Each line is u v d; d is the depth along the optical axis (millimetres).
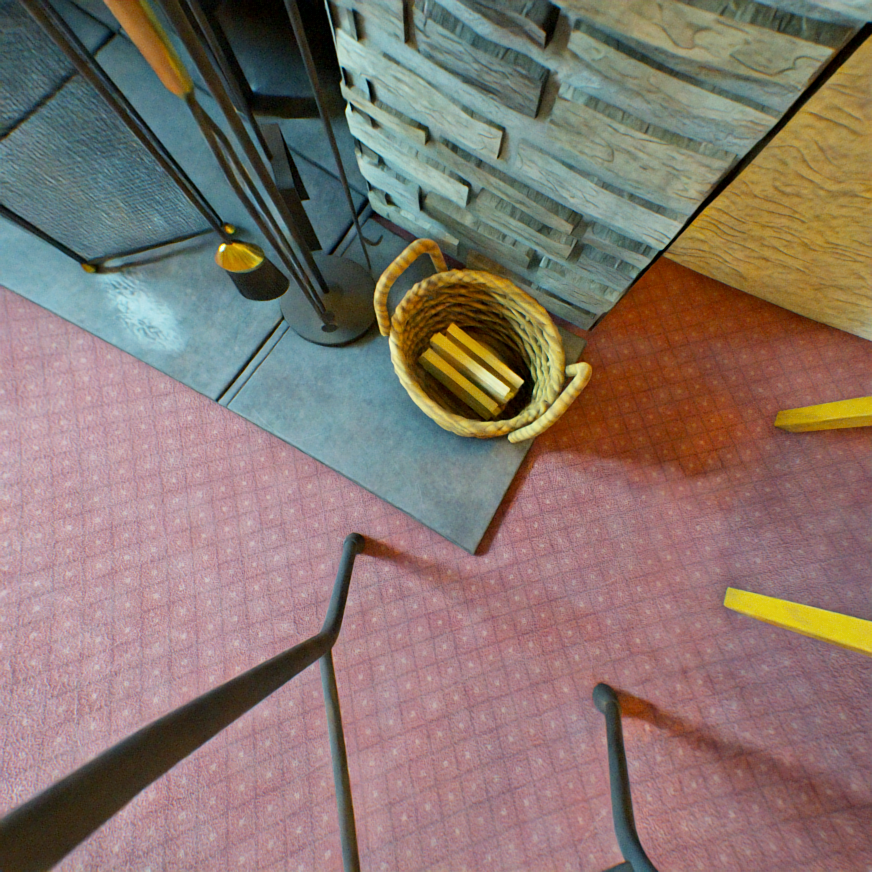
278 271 611
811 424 665
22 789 565
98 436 661
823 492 693
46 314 702
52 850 145
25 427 660
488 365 624
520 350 658
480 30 427
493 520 656
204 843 556
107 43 812
